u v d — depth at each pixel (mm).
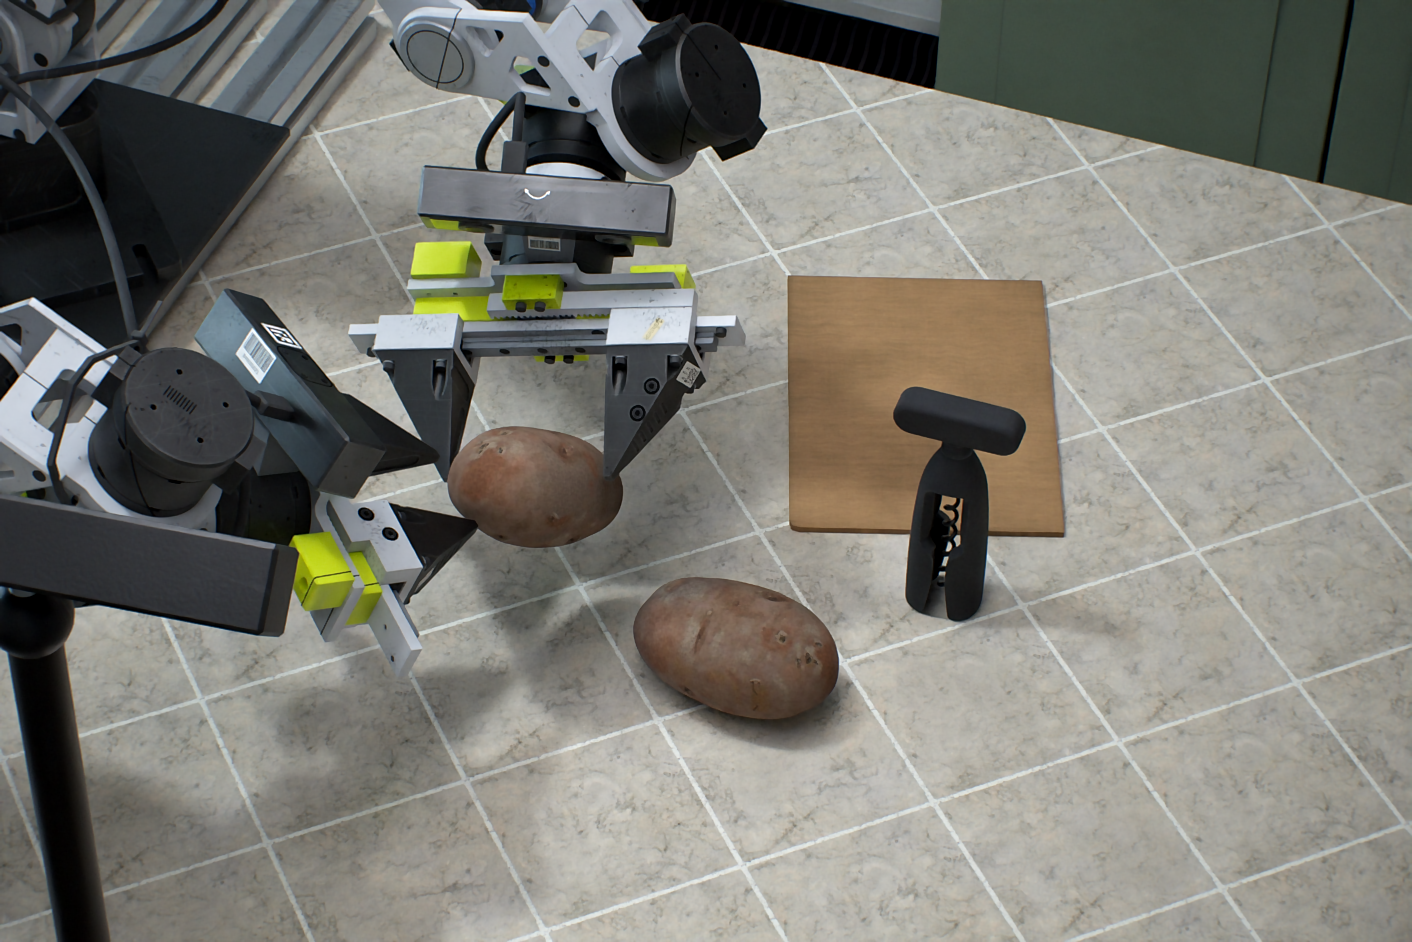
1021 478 1934
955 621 1862
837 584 1881
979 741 1800
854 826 1758
